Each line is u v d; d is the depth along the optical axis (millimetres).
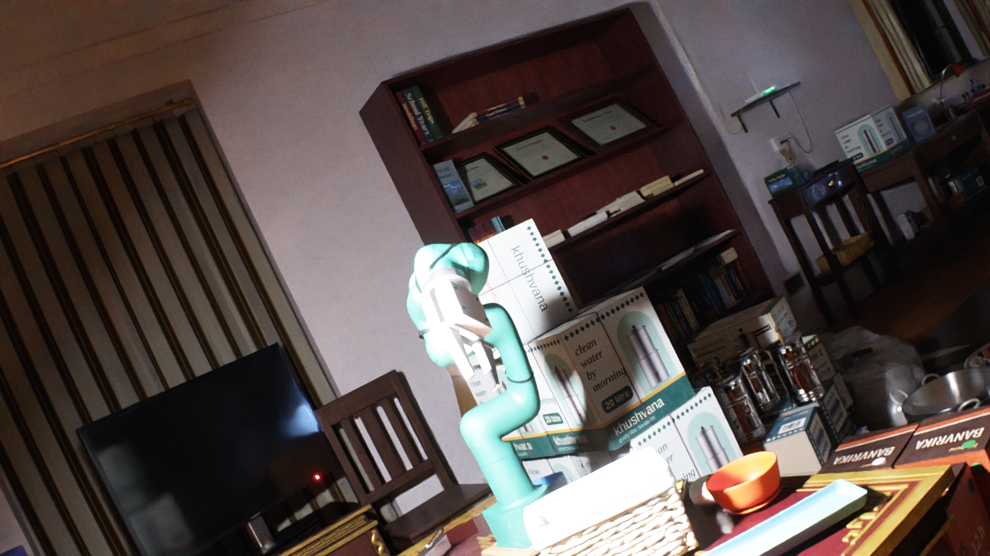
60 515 2857
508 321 1577
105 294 3109
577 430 2036
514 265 2146
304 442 3041
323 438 3115
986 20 6372
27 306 2976
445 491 3261
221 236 3373
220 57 3512
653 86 4251
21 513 2841
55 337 2987
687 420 2022
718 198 4199
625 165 4332
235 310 3355
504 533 1621
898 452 1546
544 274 2169
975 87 6103
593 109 4283
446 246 1364
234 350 3283
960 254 4602
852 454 1661
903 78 5530
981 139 5499
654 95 4271
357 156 3692
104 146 3245
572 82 4310
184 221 3334
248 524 2748
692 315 4028
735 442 2070
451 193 3557
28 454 2854
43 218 3063
